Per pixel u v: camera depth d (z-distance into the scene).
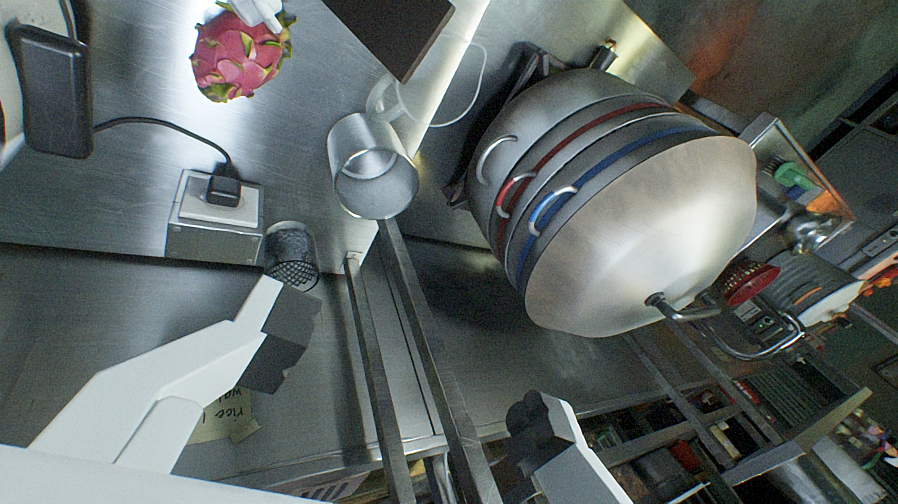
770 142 0.908
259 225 0.486
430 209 0.952
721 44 1.728
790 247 1.320
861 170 2.429
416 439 0.568
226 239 0.461
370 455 0.515
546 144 0.605
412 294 0.487
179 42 0.404
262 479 0.433
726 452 0.874
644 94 0.638
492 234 0.729
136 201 0.503
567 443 0.105
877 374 4.374
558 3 0.704
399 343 0.700
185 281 0.576
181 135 0.467
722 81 1.905
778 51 1.903
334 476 0.492
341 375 0.589
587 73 0.691
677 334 0.986
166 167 0.487
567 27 0.744
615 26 0.782
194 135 0.468
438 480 0.605
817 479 0.806
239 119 0.479
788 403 4.752
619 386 0.968
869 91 2.509
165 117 0.447
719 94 1.966
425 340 0.438
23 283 0.464
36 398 0.391
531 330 0.958
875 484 4.073
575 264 0.545
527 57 0.736
